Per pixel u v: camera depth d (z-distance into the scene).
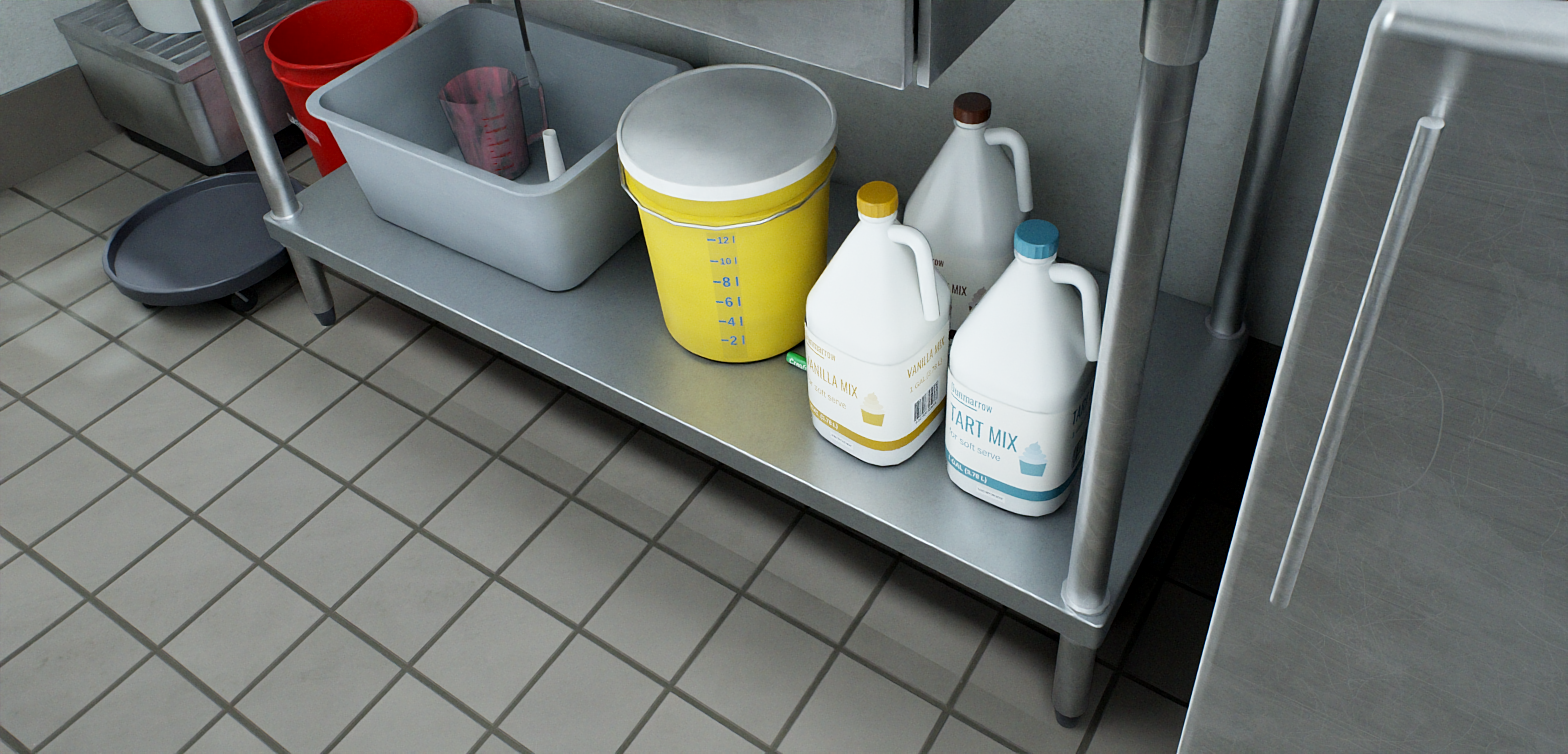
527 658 1.420
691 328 1.464
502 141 1.778
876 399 1.267
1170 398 1.393
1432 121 0.573
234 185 2.121
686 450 1.667
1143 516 1.262
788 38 0.988
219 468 1.694
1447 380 0.679
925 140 1.684
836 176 1.826
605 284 1.624
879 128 1.723
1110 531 1.106
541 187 1.473
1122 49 1.433
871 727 1.323
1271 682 0.891
